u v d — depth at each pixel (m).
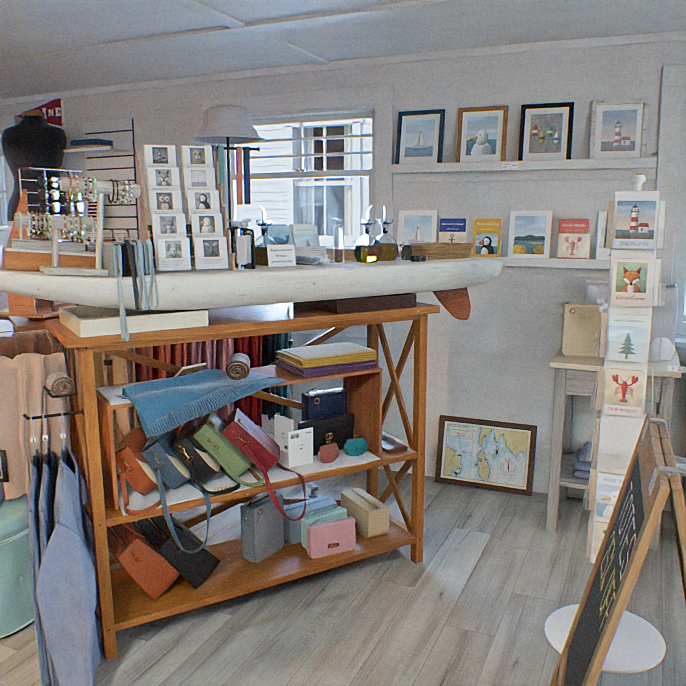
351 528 2.734
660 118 3.087
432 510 3.401
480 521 3.273
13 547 2.328
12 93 4.479
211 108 2.467
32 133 4.293
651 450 1.604
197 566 2.433
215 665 2.218
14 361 2.188
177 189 2.311
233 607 2.556
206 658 2.254
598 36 3.121
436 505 3.459
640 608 2.521
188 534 2.491
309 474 2.554
